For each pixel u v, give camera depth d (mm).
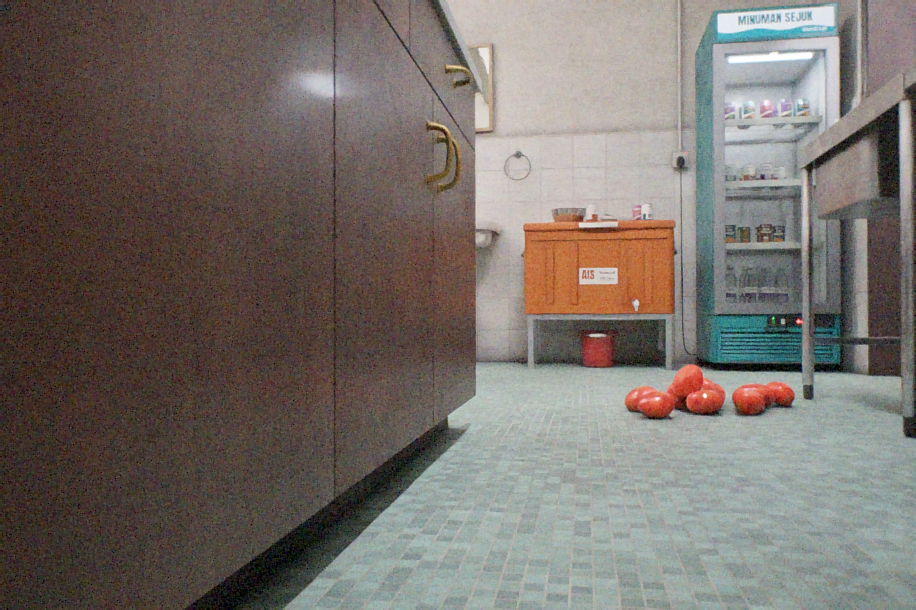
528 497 1151
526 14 4557
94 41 417
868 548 896
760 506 1094
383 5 1020
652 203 4413
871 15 3442
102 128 424
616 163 4451
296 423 707
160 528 480
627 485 1231
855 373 3590
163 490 484
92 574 414
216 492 553
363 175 925
